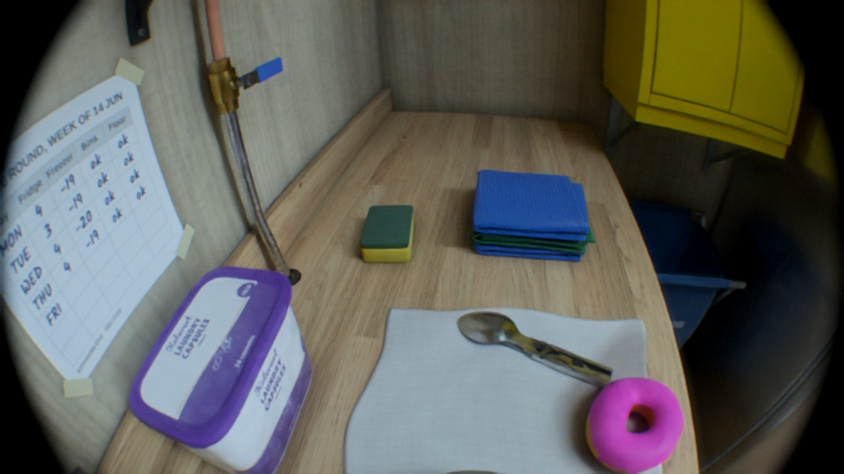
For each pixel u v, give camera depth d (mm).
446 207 622
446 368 386
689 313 821
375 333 428
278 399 300
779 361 551
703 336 975
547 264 504
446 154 779
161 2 242
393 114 997
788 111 472
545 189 556
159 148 301
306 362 365
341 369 389
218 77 321
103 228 241
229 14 351
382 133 889
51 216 181
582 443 303
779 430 489
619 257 506
